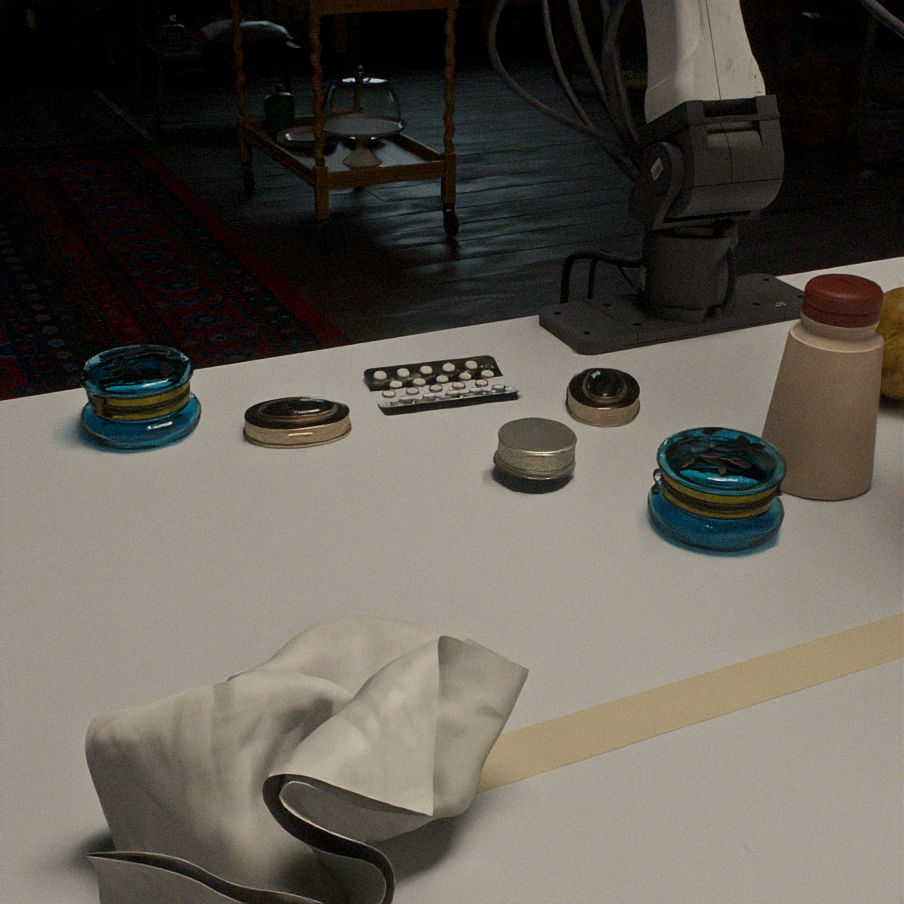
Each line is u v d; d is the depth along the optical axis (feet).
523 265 10.650
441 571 1.837
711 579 1.828
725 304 2.684
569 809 1.395
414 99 17.037
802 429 2.013
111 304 9.564
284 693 1.265
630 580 1.822
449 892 1.284
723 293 2.705
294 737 1.282
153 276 10.166
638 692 1.586
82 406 2.336
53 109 15.970
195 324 9.209
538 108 2.425
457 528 1.950
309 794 1.229
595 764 1.463
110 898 1.198
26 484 2.058
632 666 1.635
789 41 18.199
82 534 1.917
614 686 1.597
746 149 2.484
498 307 9.707
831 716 1.549
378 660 1.554
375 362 2.548
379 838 1.315
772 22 17.823
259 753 1.237
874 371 1.975
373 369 2.465
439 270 10.497
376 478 2.095
